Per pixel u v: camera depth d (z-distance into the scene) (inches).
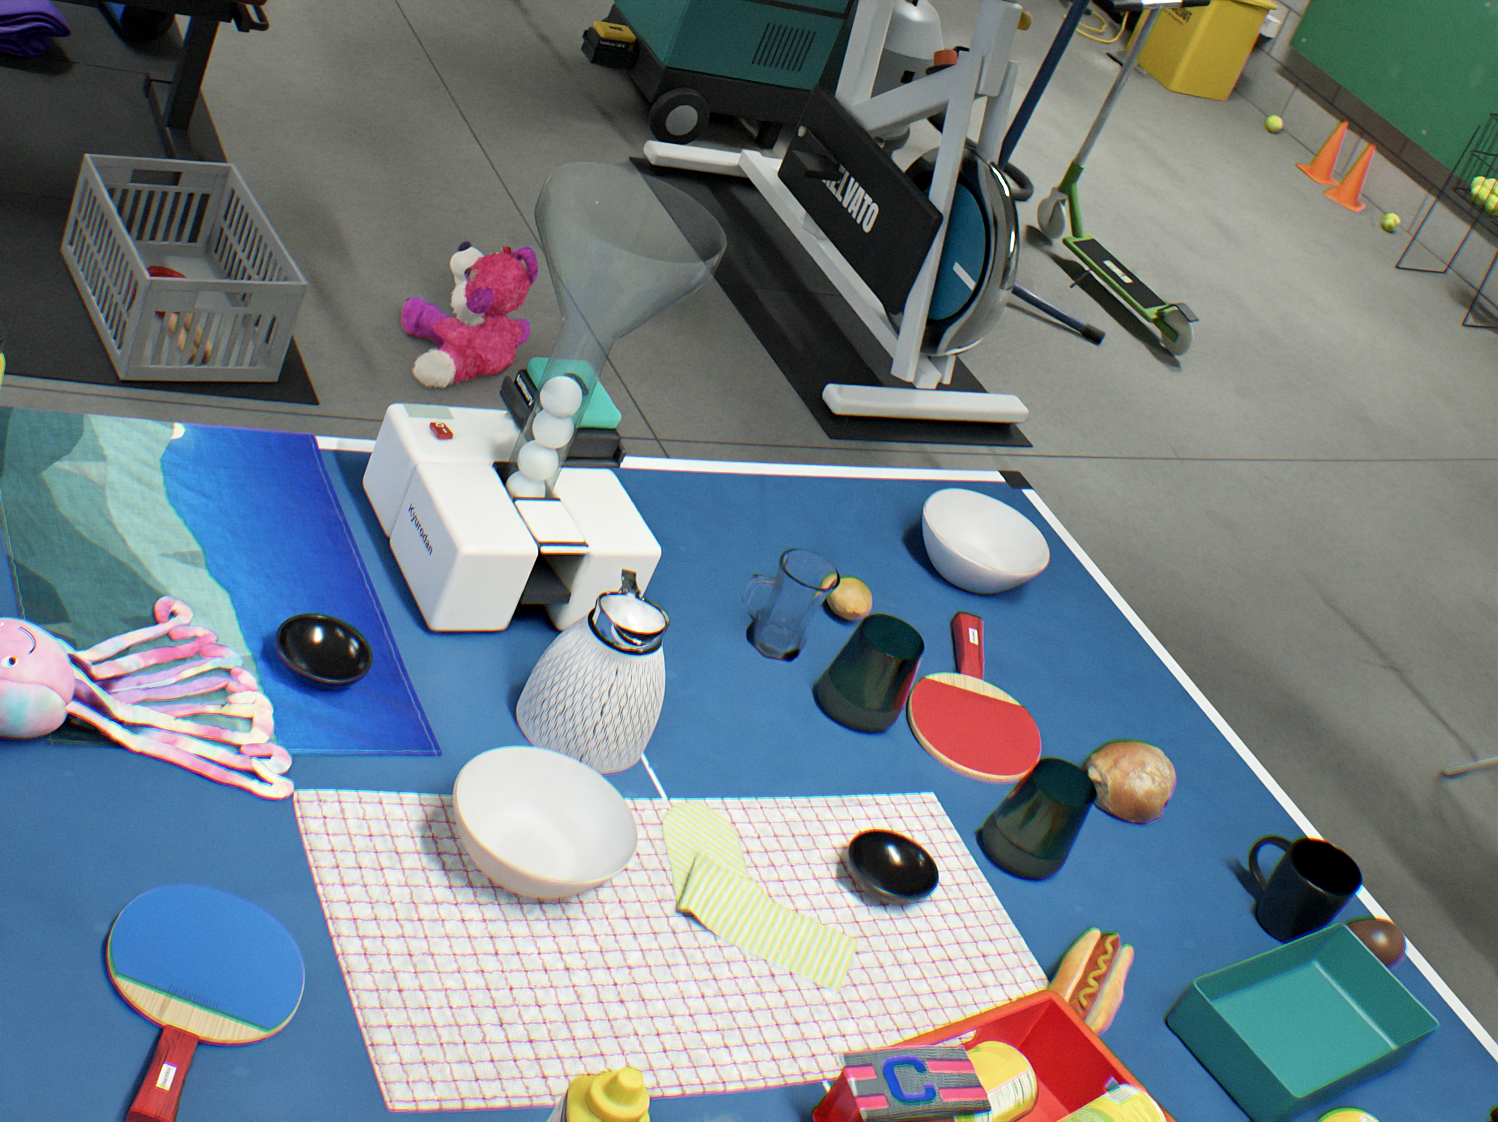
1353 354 212.89
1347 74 274.03
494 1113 49.91
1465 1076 62.58
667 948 58.84
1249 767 79.64
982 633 83.10
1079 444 169.64
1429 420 202.78
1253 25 283.48
